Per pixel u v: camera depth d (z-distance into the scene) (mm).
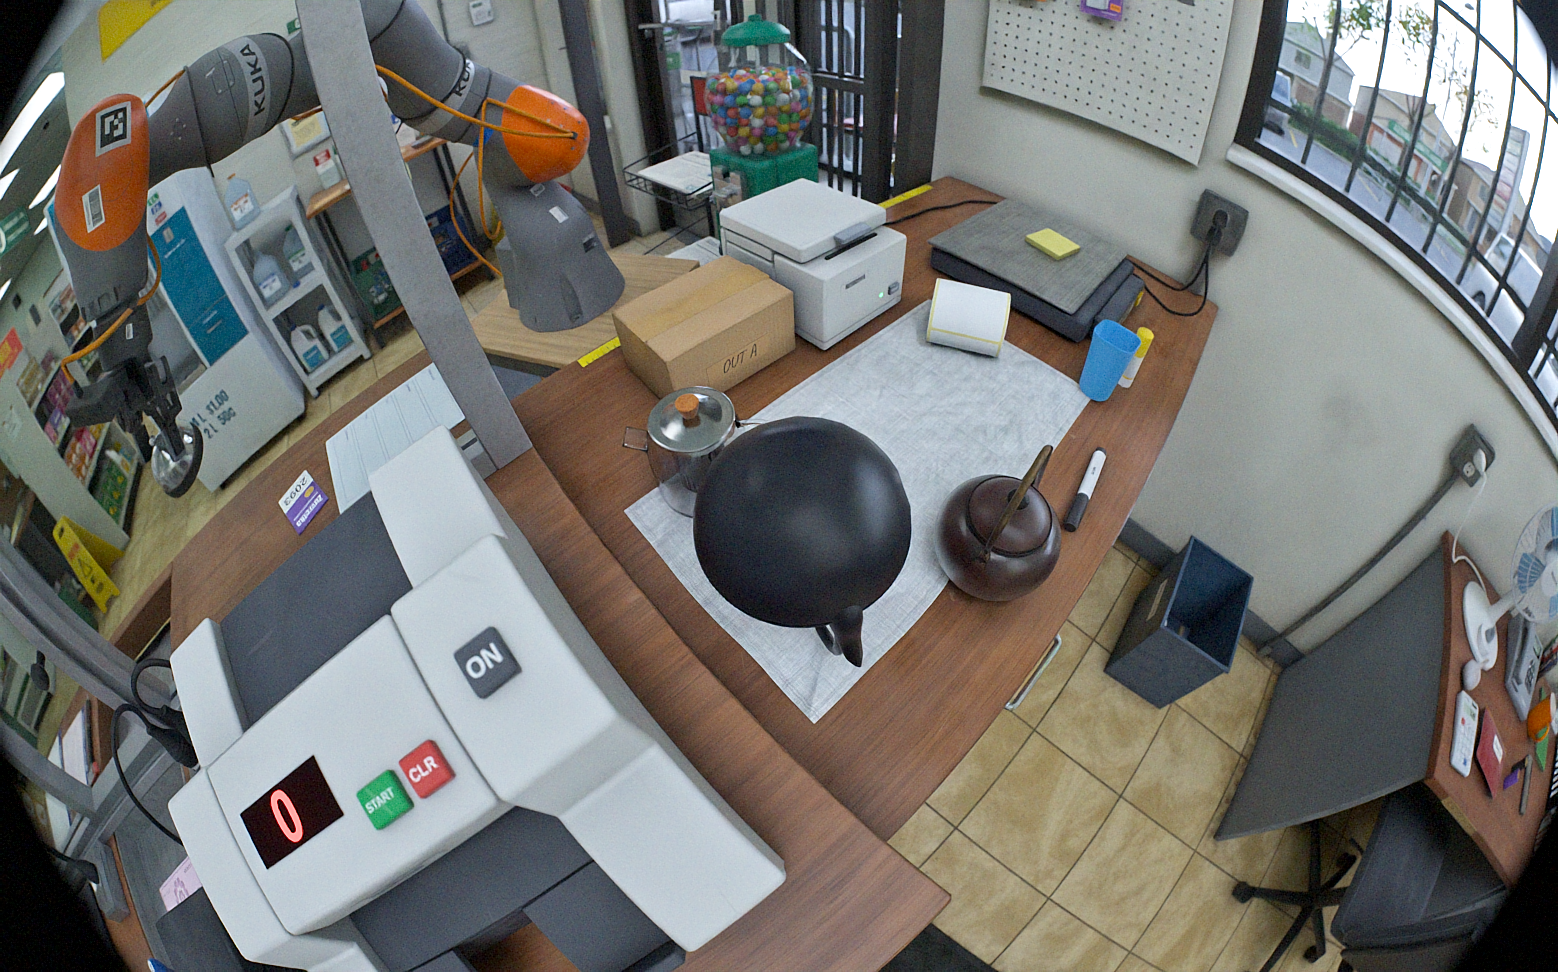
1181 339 774
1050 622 481
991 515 450
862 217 713
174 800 84
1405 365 525
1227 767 906
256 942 65
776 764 285
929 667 462
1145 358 739
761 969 198
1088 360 651
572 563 379
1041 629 477
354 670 161
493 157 735
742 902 179
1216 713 1014
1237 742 943
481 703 169
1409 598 567
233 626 192
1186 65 614
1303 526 875
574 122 742
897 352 751
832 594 333
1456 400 425
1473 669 268
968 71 989
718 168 998
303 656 201
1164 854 803
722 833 196
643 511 589
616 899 179
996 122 1025
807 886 234
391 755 148
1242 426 933
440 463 265
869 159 1169
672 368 617
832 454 355
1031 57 840
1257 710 984
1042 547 447
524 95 657
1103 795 944
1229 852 746
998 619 488
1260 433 898
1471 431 391
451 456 268
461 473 264
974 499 471
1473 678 259
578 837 184
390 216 261
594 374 748
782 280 724
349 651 164
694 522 380
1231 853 742
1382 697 506
